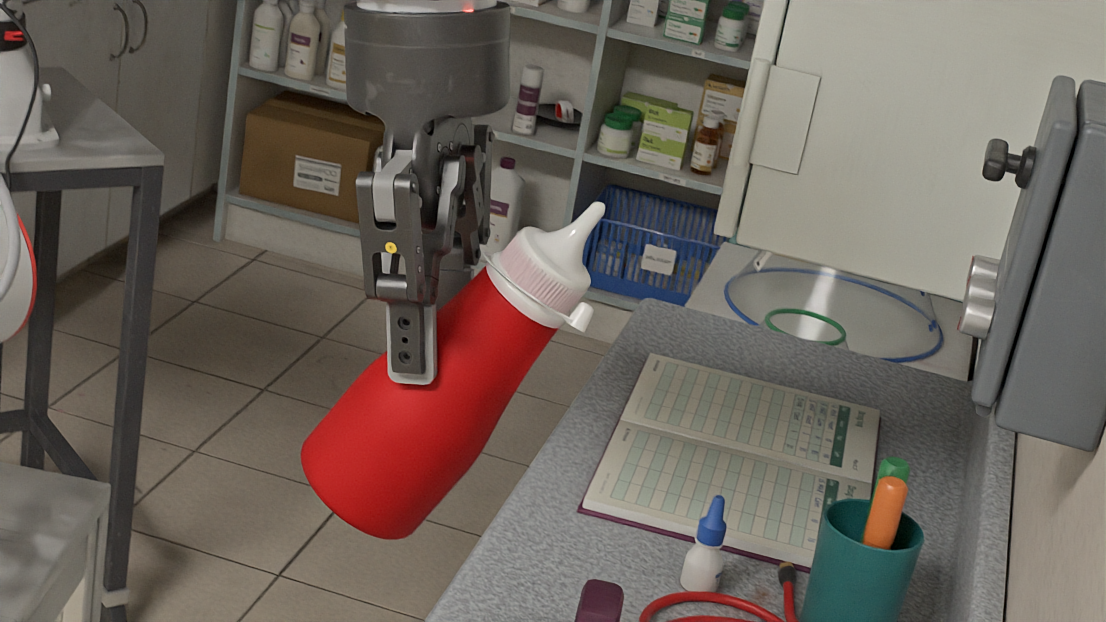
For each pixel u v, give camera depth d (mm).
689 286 3839
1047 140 816
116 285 3764
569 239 794
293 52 3896
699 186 3727
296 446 3239
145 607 2683
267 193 4043
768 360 1622
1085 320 836
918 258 1116
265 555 2877
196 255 3993
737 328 1682
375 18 755
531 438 3433
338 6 4126
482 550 1221
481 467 3287
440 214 781
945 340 2137
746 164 1120
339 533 2981
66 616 1192
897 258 1120
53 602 1115
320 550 2920
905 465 1148
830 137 1105
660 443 1399
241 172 4040
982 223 1097
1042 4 1043
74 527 1136
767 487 1360
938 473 1462
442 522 3074
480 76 766
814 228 1128
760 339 1666
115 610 2557
